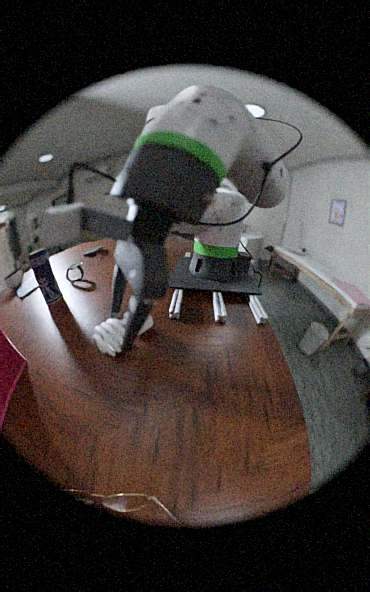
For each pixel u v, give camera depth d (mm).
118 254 159
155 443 95
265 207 181
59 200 2922
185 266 452
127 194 81
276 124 575
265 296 1871
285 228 2693
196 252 378
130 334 160
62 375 138
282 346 1111
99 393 136
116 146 1475
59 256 704
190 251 711
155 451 85
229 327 265
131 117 680
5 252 304
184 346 223
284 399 135
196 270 396
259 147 79
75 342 198
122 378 163
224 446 93
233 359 203
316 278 1181
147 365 187
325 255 1559
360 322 777
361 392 386
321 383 697
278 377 168
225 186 2369
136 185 77
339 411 394
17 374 89
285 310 1599
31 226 2591
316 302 1810
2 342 72
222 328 262
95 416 106
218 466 70
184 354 210
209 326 266
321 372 788
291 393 140
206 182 90
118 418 113
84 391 131
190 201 95
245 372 182
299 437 77
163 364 192
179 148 64
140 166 71
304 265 1399
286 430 94
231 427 114
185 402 145
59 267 518
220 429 113
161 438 101
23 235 2510
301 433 81
